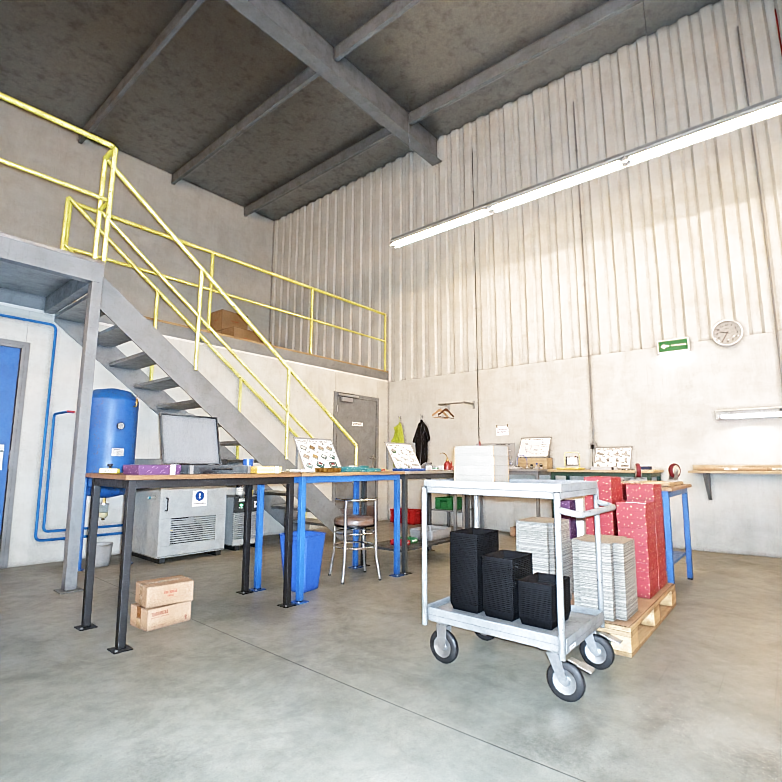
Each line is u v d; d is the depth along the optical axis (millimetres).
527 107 7504
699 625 2897
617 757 1587
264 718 1833
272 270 11409
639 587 3001
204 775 1486
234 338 6345
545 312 6917
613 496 3202
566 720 1826
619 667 2305
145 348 4404
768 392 5161
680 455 5637
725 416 5322
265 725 1784
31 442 4536
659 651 2499
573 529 3436
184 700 1963
